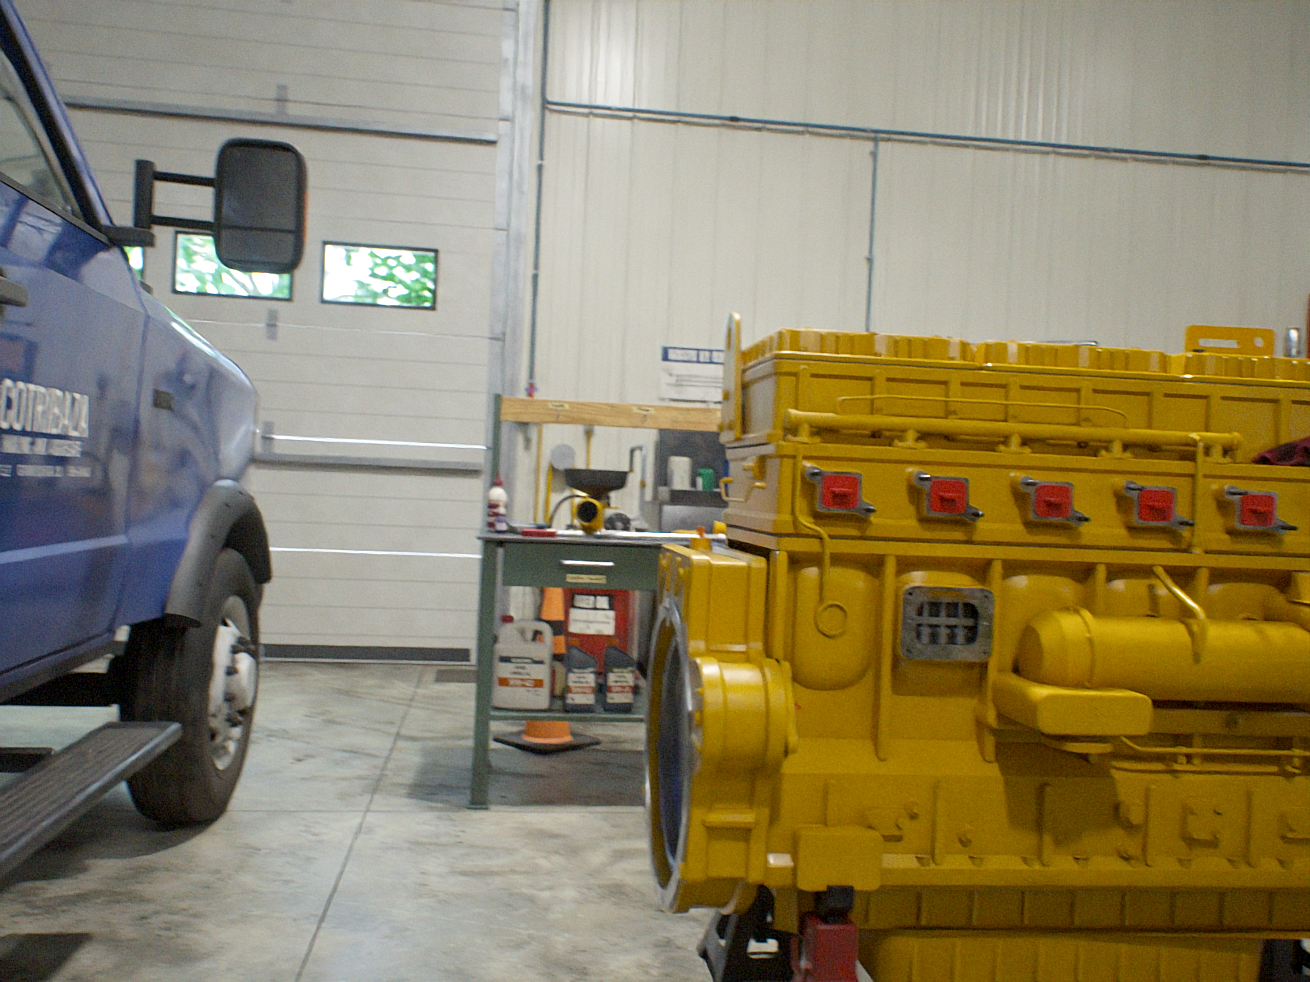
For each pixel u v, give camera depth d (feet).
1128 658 6.559
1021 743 7.071
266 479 21.128
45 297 7.045
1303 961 8.806
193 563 10.192
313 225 21.220
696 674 6.470
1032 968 7.172
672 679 8.079
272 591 21.149
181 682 10.350
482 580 12.245
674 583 7.413
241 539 12.536
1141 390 7.299
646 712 8.350
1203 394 7.353
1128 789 6.973
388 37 21.383
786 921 6.895
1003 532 7.016
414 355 21.462
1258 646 6.688
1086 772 6.973
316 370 21.235
